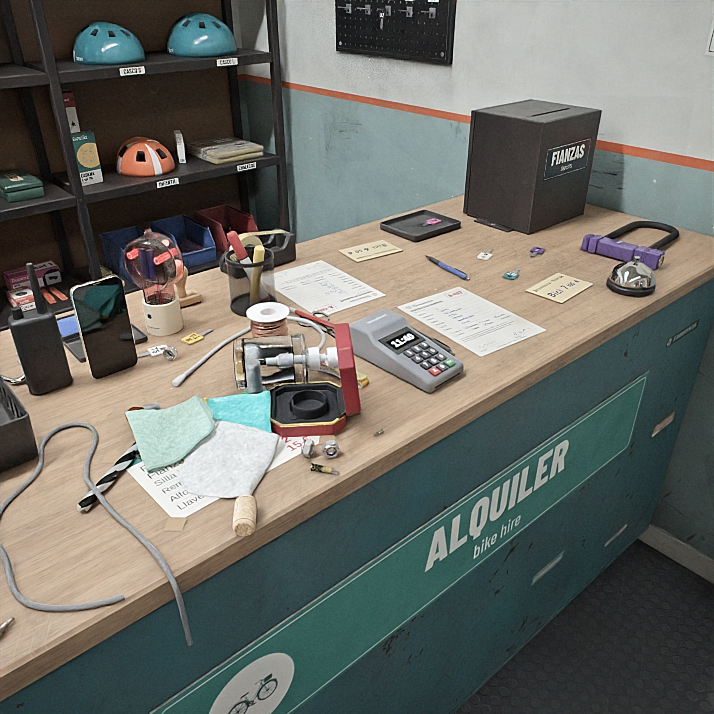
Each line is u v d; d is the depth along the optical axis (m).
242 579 0.745
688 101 1.408
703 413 1.624
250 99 2.660
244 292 1.203
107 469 0.777
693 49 1.367
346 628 0.936
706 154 1.416
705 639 1.617
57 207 2.039
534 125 1.351
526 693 1.498
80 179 2.051
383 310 1.019
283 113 2.523
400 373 0.937
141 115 2.424
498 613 1.320
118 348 0.949
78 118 2.285
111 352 0.944
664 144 1.476
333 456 0.791
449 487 0.982
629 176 1.563
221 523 0.700
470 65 1.799
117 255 2.367
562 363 1.025
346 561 0.874
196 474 0.755
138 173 2.237
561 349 1.018
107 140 2.378
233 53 2.255
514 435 1.057
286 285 1.226
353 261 1.329
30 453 0.784
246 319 1.110
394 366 0.941
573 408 1.170
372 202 2.303
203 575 0.670
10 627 0.590
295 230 2.734
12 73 1.869
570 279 1.240
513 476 1.107
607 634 1.630
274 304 1.018
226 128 2.669
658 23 1.401
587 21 1.515
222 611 0.744
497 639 1.375
